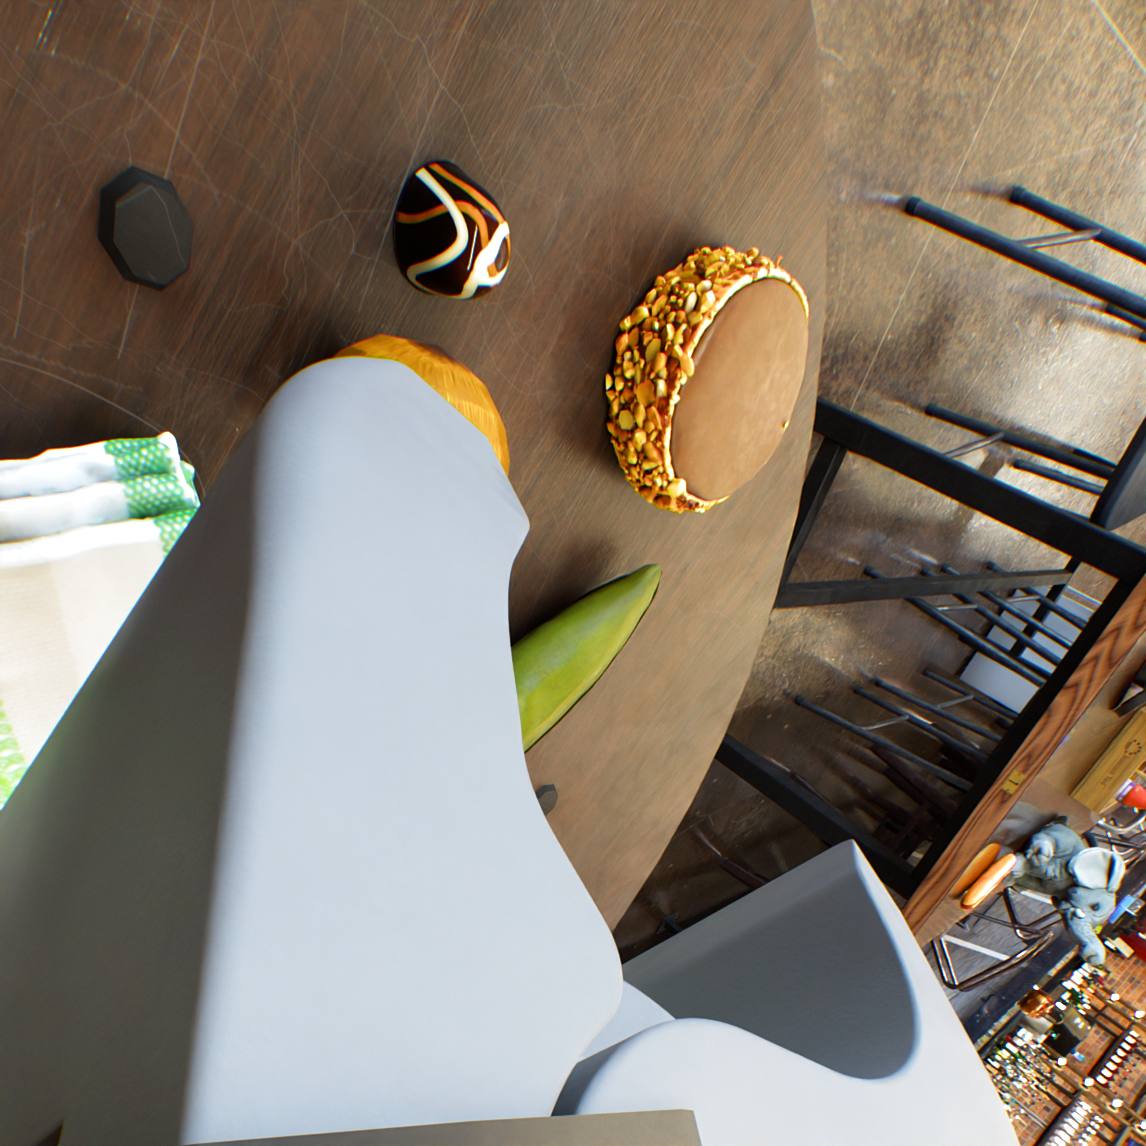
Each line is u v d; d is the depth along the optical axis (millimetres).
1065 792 1818
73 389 201
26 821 72
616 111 245
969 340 2189
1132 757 1780
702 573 414
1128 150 2124
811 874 127
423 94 210
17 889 65
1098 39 1794
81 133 175
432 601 54
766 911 122
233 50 182
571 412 301
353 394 66
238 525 51
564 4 219
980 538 3038
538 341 275
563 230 257
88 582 205
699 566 409
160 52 175
